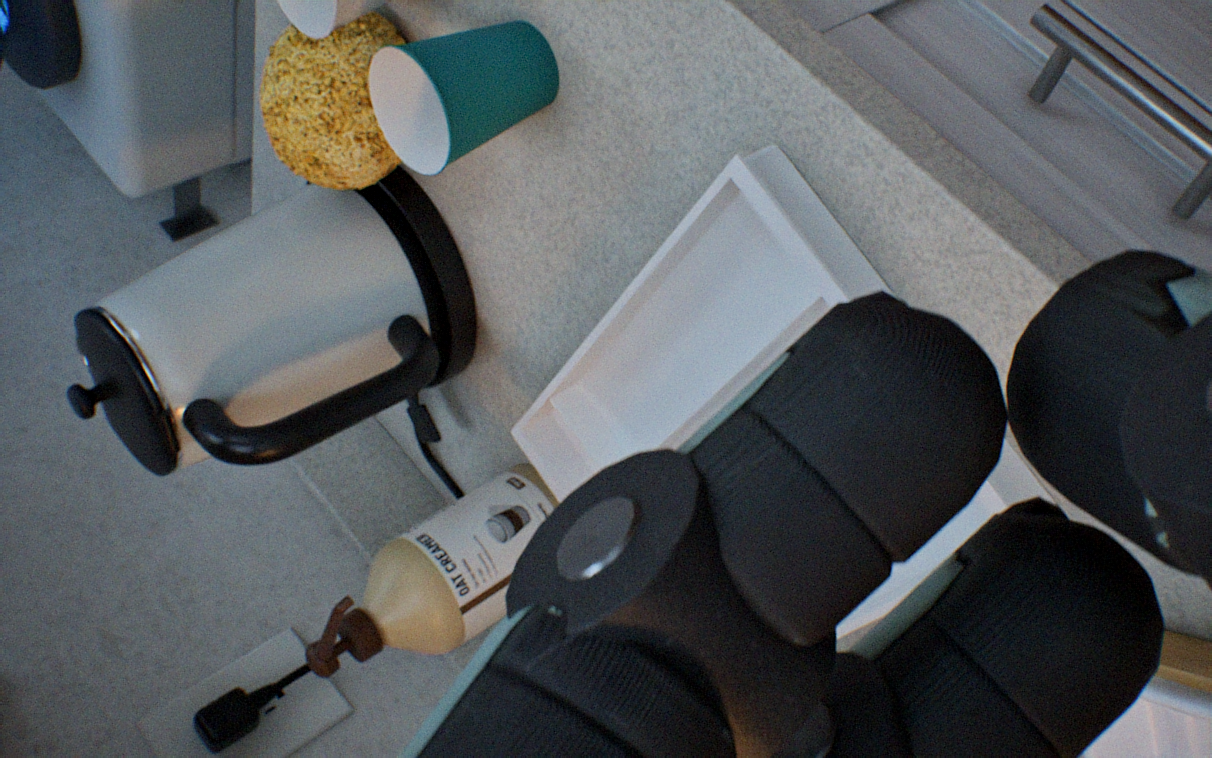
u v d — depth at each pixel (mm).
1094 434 113
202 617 1001
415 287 897
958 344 115
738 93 643
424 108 751
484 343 935
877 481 111
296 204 902
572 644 107
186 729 942
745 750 113
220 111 1144
